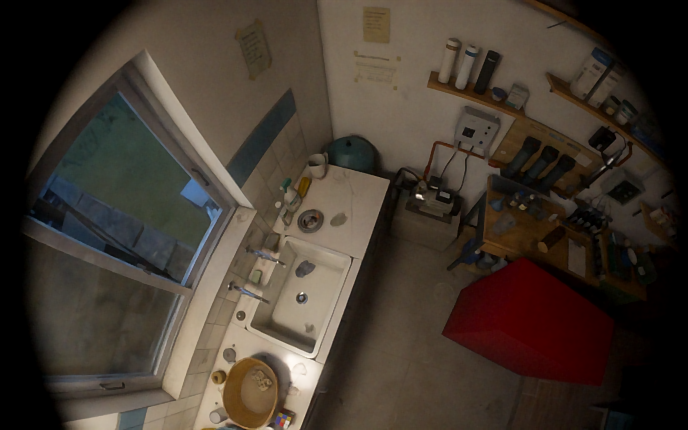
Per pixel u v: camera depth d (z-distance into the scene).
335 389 1.869
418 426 1.721
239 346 1.192
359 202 1.489
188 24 0.410
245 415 1.010
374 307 2.119
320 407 1.812
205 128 0.685
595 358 0.895
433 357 1.939
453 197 1.886
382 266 2.253
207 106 0.648
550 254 1.390
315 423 1.758
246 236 1.188
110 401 0.537
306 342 1.428
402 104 1.396
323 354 1.176
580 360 0.905
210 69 0.579
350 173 1.574
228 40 0.575
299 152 1.441
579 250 1.387
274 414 1.059
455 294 2.133
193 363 0.964
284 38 0.824
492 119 1.174
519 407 1.697
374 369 1.924
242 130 0.877
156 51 0.377
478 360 1.902
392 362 1.941
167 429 0.787
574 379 0.985
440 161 1.753
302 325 1.467
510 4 0.586
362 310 2.112
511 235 1.450
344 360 1.959
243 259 1.224
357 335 2.035
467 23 0.764
